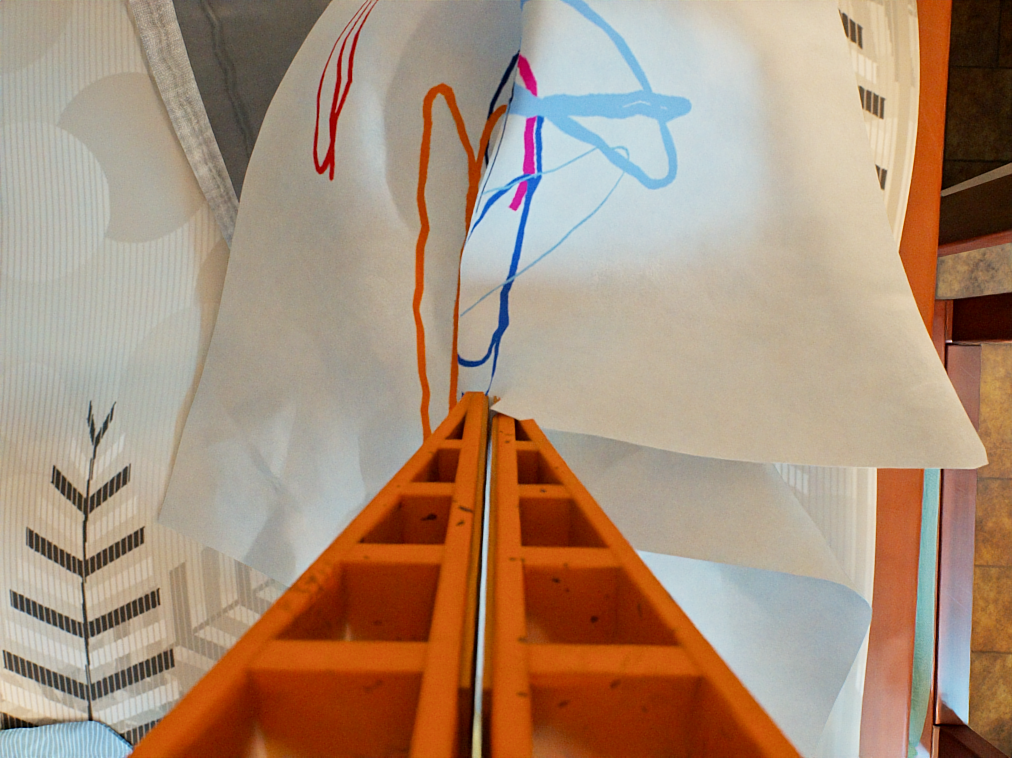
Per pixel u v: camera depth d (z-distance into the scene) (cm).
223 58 17.7
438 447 9.6
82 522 18.8
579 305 14.2
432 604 6.8
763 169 15.3
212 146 17.9
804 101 16.0
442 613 5.7
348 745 5.4
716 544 12.4
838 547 17.7
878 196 16.1
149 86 18.1
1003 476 89.7
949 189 82.6
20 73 18.2
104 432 18.6
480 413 11.1
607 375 12.4
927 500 43.3
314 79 15.2
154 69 17.9
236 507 17.8
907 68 17.1
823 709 15.3
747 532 12.3
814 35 16.4
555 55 11.2
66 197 18.3
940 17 17.3
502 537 7.1
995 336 42.4
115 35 18.1
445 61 13.4
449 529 7.2
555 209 13.2
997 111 87.5
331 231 14.7
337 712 5.2
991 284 88.6
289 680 5.1
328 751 5.4
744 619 15.5
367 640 7.0
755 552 12.2
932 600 44.7
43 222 18.4
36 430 18.7
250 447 17.5
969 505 46.7
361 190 14.1
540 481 9.6
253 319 17.2
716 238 15.0
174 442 18.6
